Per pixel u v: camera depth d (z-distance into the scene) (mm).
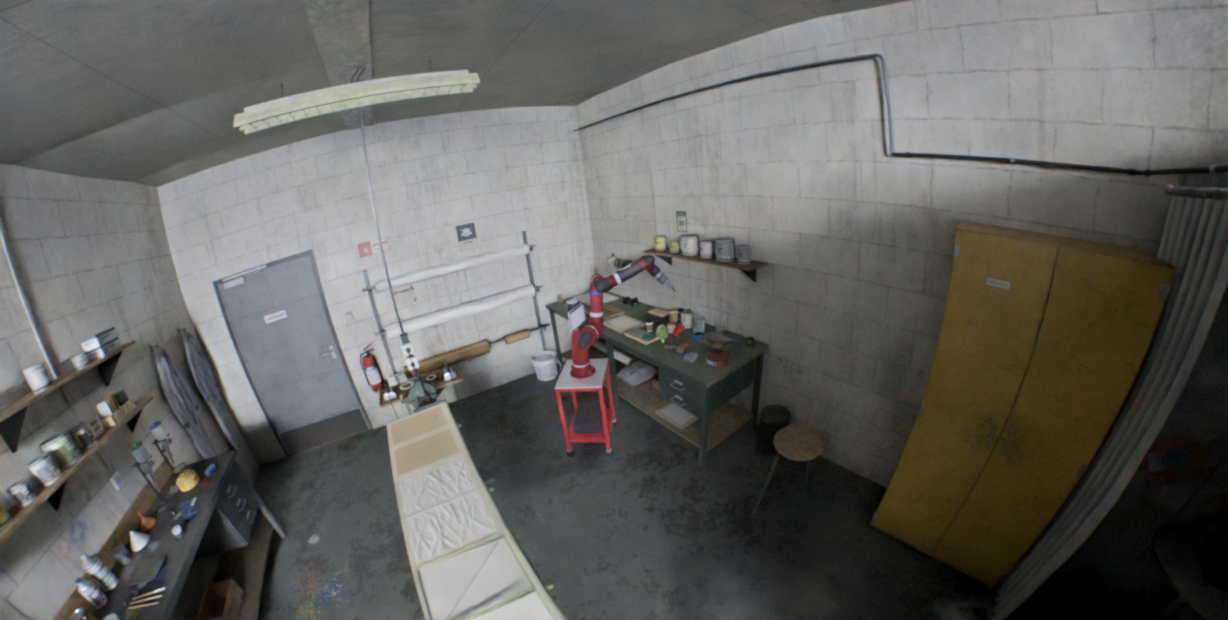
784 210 2277
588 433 2930
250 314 2552
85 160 769
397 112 2762
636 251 3872
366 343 3327
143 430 1209
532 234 4129
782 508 2071
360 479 2705
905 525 1435
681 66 2577
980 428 1058
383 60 1642
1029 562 734
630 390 3583
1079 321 632
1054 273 706
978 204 1162
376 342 3388
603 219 4231
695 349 2806
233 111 1365
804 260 2251
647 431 3185
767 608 1413
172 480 1282
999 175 1020
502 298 3860
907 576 1257
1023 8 608
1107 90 447
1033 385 824
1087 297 594
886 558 1427
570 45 2083
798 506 1871
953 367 1174
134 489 958
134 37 444
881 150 1557
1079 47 479
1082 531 479
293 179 2573
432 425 1986
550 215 4198
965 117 1077
